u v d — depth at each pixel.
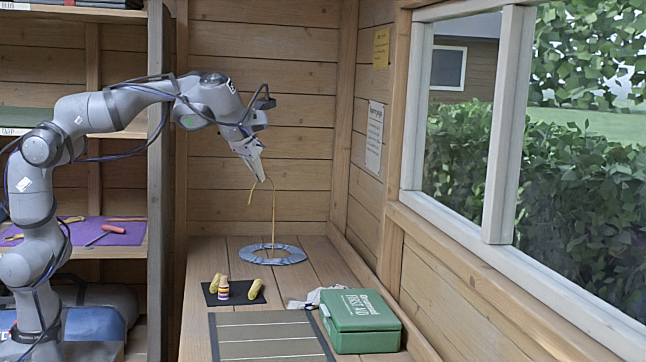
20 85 2.439
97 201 2.504
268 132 2.652
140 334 2.412
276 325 1.728
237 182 2.667
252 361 1.512
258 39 2.575
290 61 2.616
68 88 2.473
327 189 2.746
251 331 1.681
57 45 2.438
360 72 2.549
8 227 2.263
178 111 1.571
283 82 2.627
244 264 2.248
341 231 2.745
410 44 1.844
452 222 1.519
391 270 1.975
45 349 1.729
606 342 0.933
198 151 2.612
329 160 2.725
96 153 2.470
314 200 2.745
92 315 2.158
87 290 2.386
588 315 0.977
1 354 1.716
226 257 2.317
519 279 1.190
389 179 1.919
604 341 0.937
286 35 2.594
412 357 1.583
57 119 1.610
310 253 2.421
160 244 2.072
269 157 2.672
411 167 1.878
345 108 2.648
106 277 2.637
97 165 2.479
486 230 1.332
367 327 1.572
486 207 1.333
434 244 1.518
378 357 1.574
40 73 2.445
